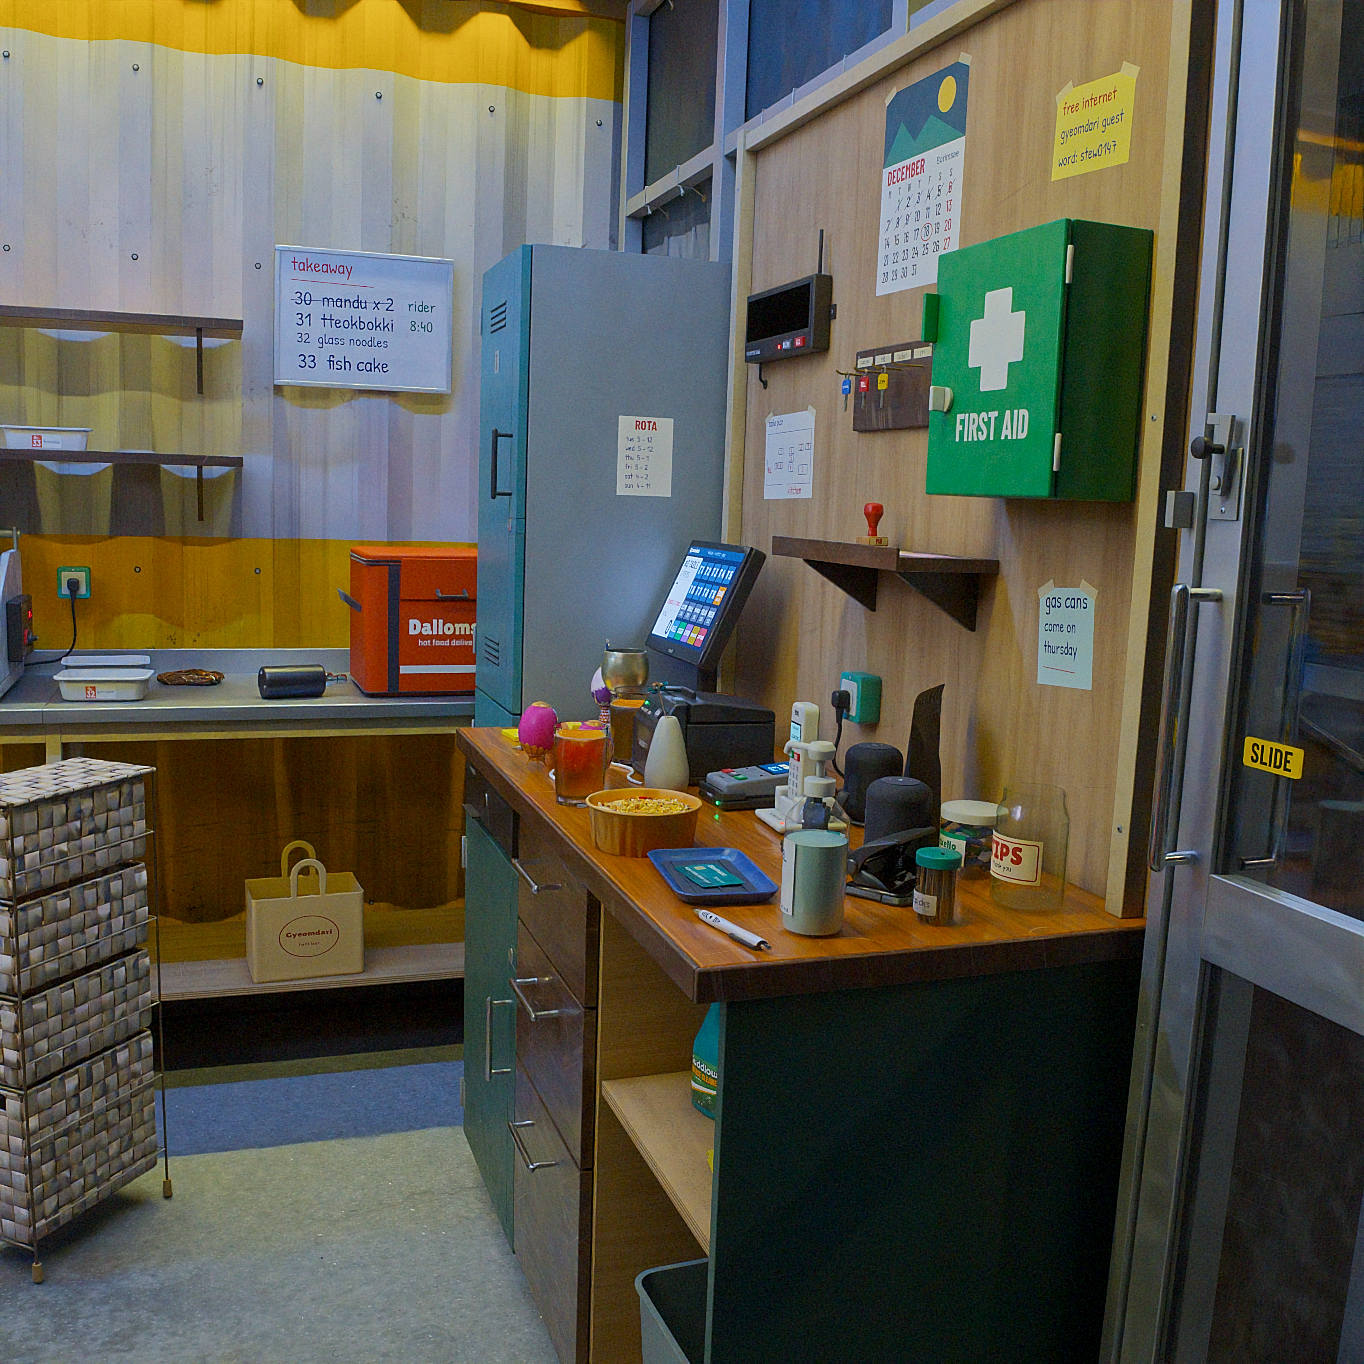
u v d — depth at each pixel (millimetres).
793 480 2344
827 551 1867
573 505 2514
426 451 3354
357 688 3053
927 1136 1404
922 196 1903
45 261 2981
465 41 3216
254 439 3175
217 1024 3273
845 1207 1382
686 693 2107
